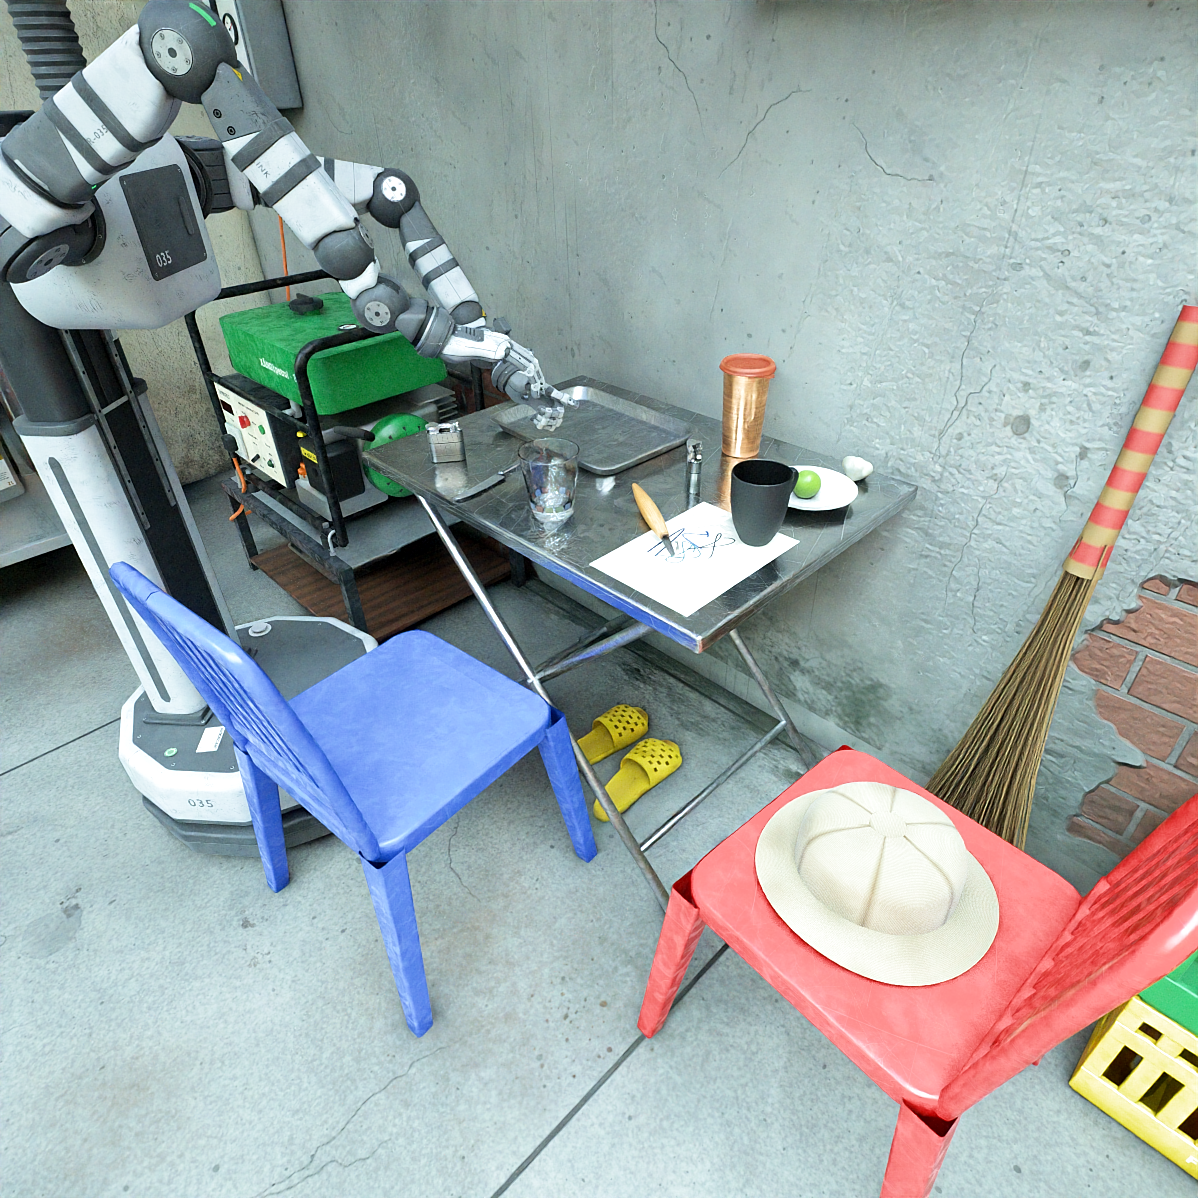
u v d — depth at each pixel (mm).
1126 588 1124
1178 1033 971
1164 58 859
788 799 1107
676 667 1962
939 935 911
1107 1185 1053
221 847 1470
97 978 1325
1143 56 870
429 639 1432
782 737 1751
